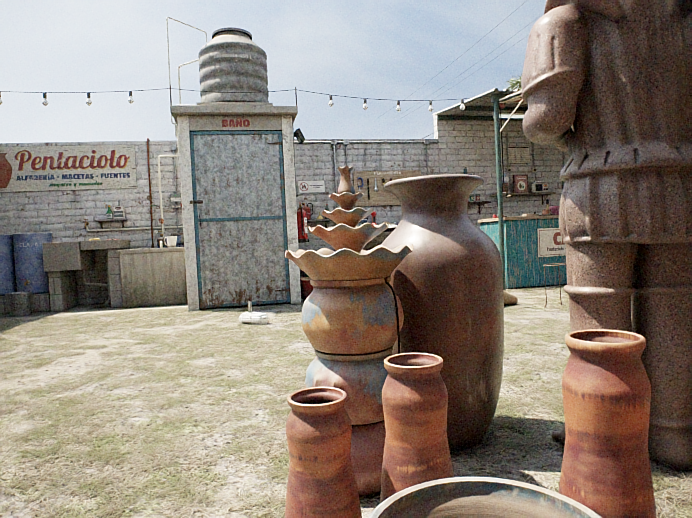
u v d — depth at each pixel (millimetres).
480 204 7568
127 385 2488
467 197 1596
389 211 7272
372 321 1246
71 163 6340
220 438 1747
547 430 1674
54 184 6304
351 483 938
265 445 1669
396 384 935
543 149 7770
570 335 810
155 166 6572
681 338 1328
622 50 1243
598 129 1322
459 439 1523
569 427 781
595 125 1325
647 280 1367
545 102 1290
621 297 1339
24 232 6261
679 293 1325
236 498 1320
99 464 1563
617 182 1269
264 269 5439
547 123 1300
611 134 1291
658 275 1343
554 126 1299
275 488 1368
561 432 1559
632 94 1251
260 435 1752
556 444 1558
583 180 1341
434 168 7395
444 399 935
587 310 1374
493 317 1500
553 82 1271
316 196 7038
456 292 1447
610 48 1265
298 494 914
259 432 1760
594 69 1289
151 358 3025
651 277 1357
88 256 6173
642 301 1389
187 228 5246
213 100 5650
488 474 1387
